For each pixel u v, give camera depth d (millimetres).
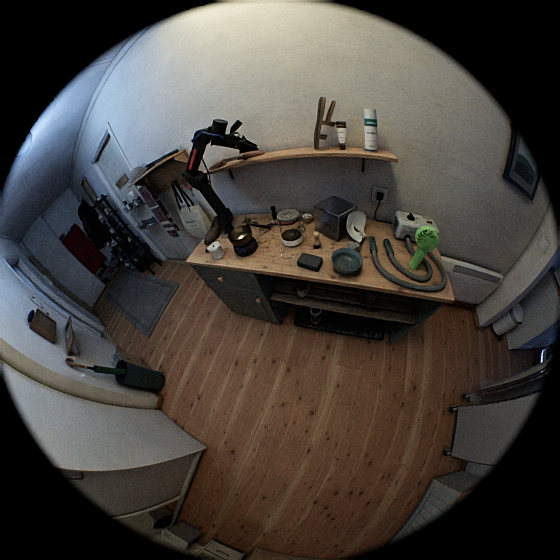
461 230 531
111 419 448
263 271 712
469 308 877
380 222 749
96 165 870
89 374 559
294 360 1127
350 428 740
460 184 367
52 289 919
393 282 534
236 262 782
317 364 1072
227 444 799
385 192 632
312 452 691
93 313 1997
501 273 459
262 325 1355
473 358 632
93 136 501
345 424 767
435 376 731
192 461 652
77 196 1471
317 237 671
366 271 593
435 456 330
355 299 868
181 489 450
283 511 374
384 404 769
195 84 355
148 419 740
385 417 710
